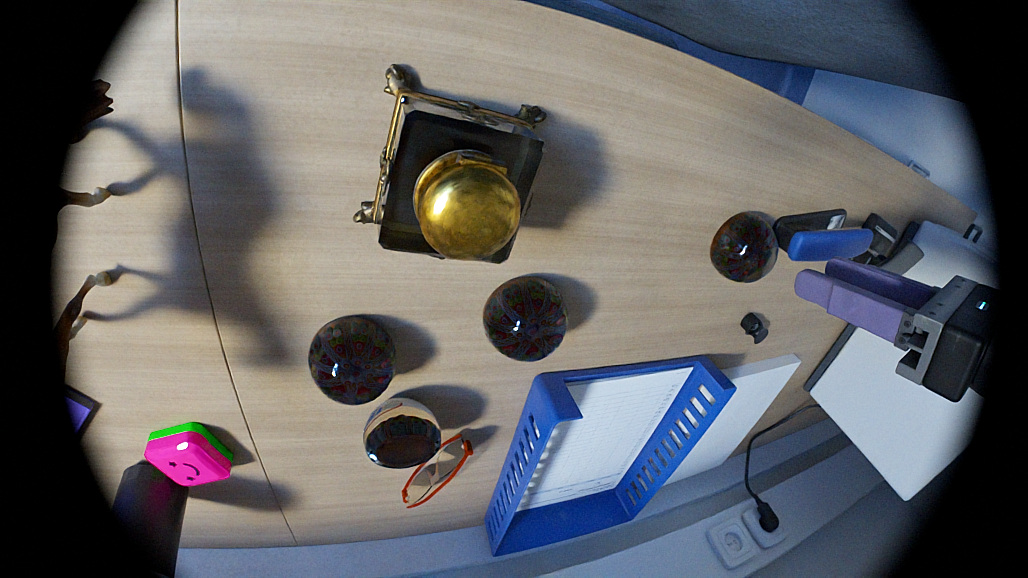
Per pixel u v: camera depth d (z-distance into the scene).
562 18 0.235
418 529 0.555
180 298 0.251
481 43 0.230
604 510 0.646
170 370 0.278
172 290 0.245
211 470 0.319
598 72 0.263
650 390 0.500
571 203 0.317
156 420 0.300
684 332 0.467
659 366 0.469
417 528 0.552
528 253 0.331
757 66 1.132
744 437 0.780
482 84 0.245
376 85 0.225
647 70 0.272
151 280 0.235
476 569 0.558
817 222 0.428
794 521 0.669
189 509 0.384
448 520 0.563
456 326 0.350
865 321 0.249
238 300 0.269
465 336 0.360
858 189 0.437
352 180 0.253
